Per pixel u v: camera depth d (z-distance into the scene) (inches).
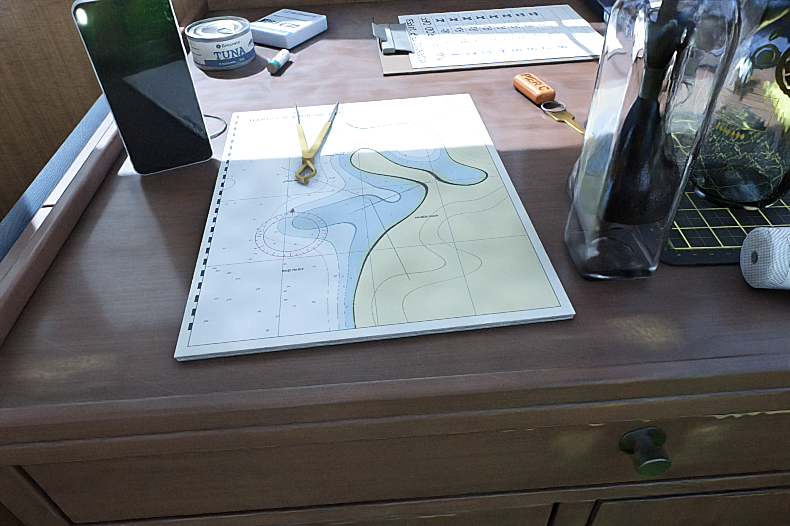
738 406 13.87
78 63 39.61
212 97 27.20
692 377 12.98
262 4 37.80
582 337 14.99
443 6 36.53
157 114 20.73
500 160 21.47
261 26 32.16
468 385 12.91
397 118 24.38
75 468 14.83
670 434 15.53
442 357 14.64
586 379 12.94
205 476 15.49
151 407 12.75
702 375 12.98
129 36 18.85
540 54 29.38
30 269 16.85
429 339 15.12
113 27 18.50
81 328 15.87
